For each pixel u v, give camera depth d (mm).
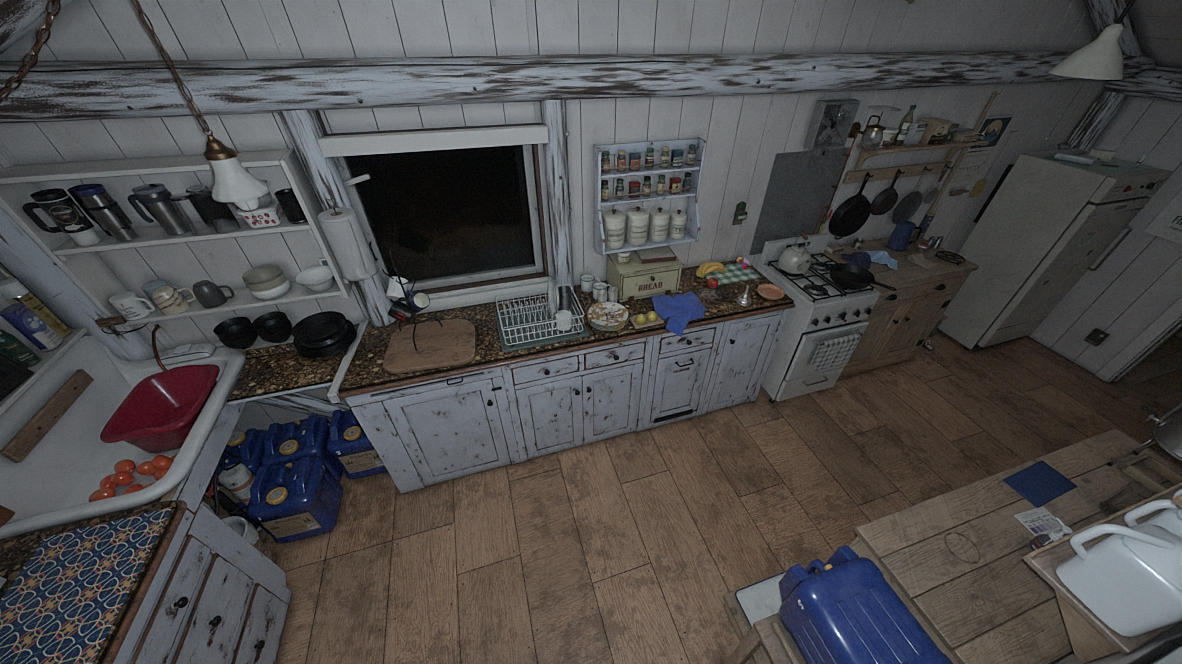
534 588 2045
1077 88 2850
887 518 1532
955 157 2888
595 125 1995
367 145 1669
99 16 1314
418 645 1856
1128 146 2944
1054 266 2932
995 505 1581
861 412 2975
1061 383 3249
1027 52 2425
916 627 1172
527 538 2233
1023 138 2985
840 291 2501
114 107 1351
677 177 2274
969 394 3136
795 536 2271
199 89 1386
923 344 3578
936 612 1297
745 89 1993
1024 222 2981
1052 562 989
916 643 1138
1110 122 3004
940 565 1407
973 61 2302
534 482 2492
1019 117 2845
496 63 1625
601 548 2200
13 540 1309
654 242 2368
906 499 2455
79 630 1129
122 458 1713
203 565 1503
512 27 1662
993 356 3486
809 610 1235
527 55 1692
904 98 2455
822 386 2990
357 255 1741
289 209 1686
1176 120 2730
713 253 2728
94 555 1279
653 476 2540
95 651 1094
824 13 2011
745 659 1580
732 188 2463
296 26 1467
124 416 1694
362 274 1790
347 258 1730
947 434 2837
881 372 3305
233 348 1976
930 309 3055
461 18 1595
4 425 1430
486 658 1824
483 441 2374
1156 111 2798
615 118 2009
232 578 1629
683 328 2248
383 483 2467
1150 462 1721
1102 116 2962
